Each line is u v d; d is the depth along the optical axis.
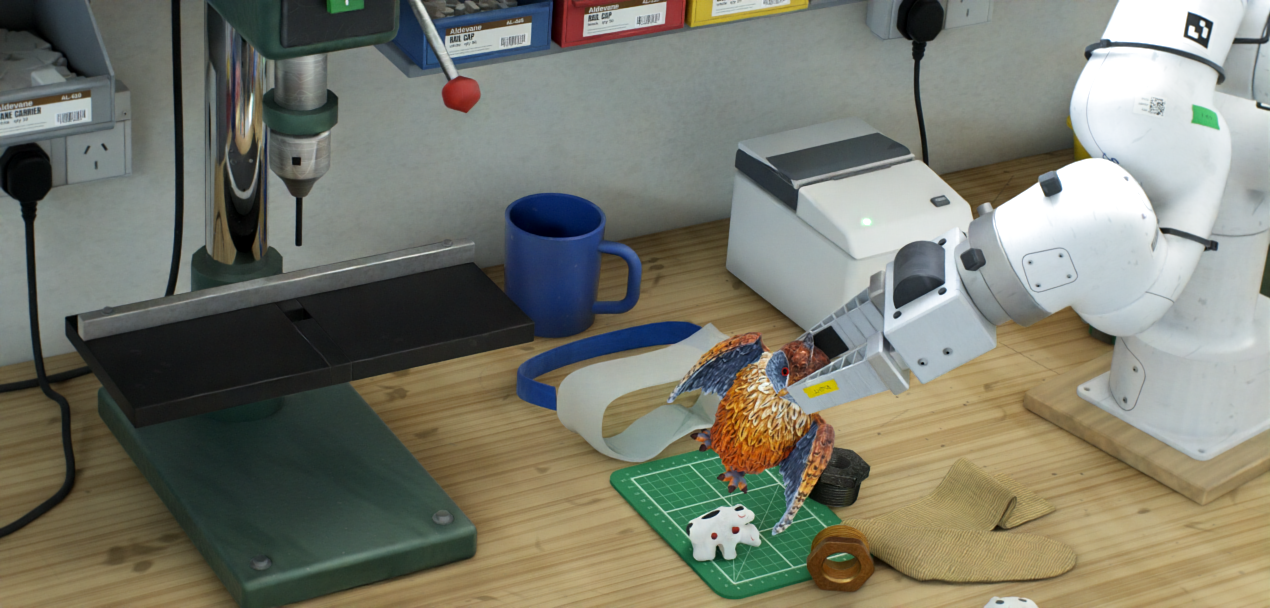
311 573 2.045
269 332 2.061
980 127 2.711
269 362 2.026
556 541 2.142
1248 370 2.268
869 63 2.607
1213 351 2.269
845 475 2.191
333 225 2.401
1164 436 2.289
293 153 2.000
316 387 2.029
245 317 2.077
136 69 2.242
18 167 2.166
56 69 2.068
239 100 2.085
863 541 2.101
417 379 2.328
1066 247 1.845
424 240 2.454
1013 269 1.862
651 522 2.166
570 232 2.426
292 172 2.007
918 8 2.532
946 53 2.647
